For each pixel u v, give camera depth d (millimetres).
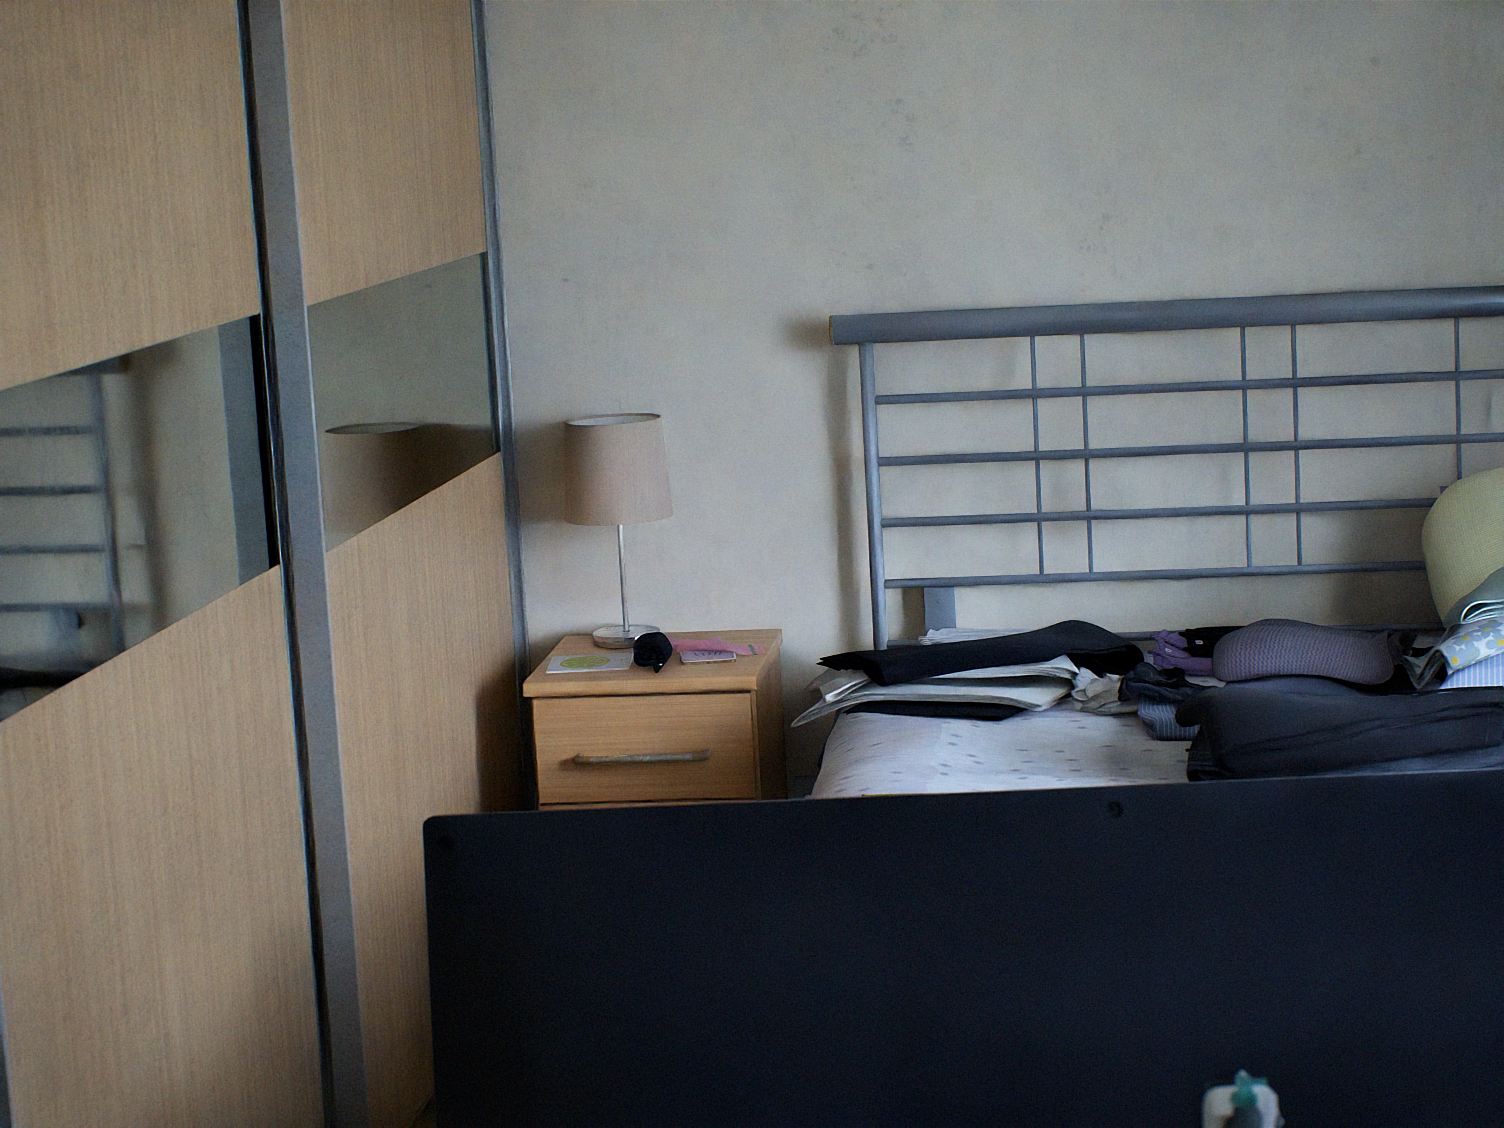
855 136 5290
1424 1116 3176
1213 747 4229
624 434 5233
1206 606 5356
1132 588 5365
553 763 5102
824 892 3238
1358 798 3233
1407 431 5267
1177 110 5222
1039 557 5311
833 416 5374
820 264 5333
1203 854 3224
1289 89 5195
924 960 3216
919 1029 3206
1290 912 3204
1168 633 5242
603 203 5358
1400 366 5250
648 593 5463
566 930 3248
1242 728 4229
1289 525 5316
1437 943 3189
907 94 5268
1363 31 5166
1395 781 3238
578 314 5395
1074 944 3210
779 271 5343
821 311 5346
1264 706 4267
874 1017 3210
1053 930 3214
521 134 5354
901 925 3225
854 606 5426
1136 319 5203
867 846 3249
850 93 5279
